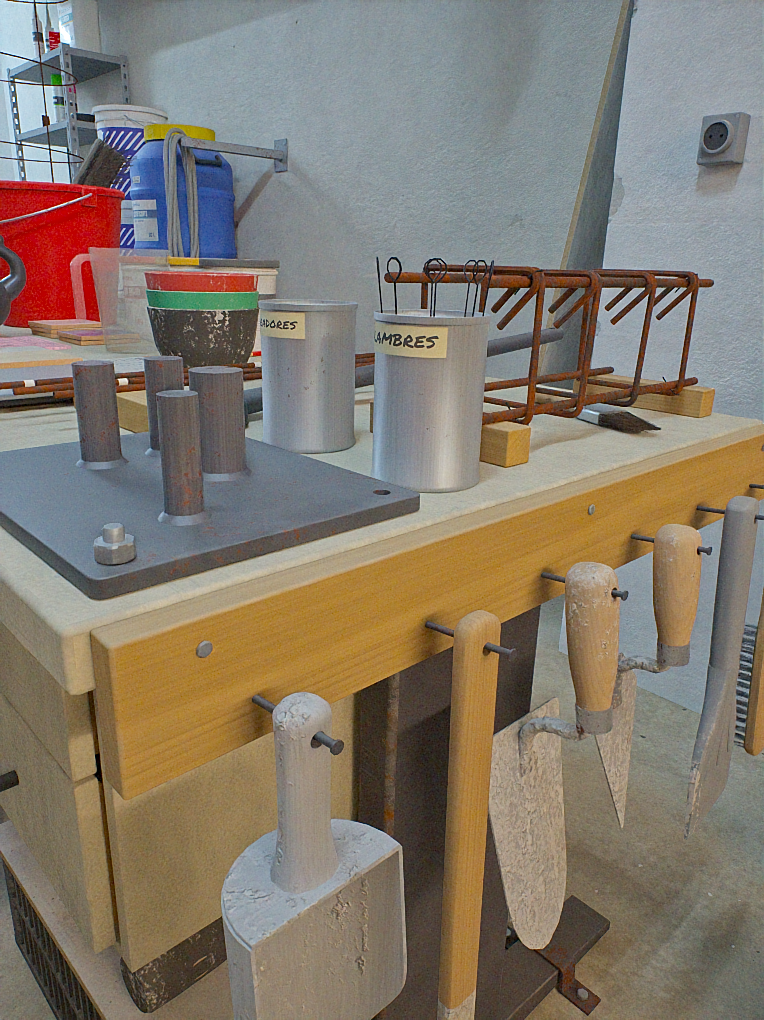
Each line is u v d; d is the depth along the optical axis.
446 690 0.604
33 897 0.799
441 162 2.254
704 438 0.661
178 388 0.498
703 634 1.447
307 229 2.770
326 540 0.392
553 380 0.764
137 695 0.298
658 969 0.940
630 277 0.662
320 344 0.543
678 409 0.759
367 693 0.581
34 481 0.443
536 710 0.542
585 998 0.892
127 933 0.503
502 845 0.517
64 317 1.467
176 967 0.675
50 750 0.489
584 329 0.796
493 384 0.699
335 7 2.445
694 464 0.608
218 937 0.706
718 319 1.309
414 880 0.644
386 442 0.480
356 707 0.607
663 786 1.275
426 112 2.258
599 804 1.227
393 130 2.368
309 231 2.764
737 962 0.953
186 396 0.362
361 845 0.352
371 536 0.401
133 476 0.459
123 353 1.125
